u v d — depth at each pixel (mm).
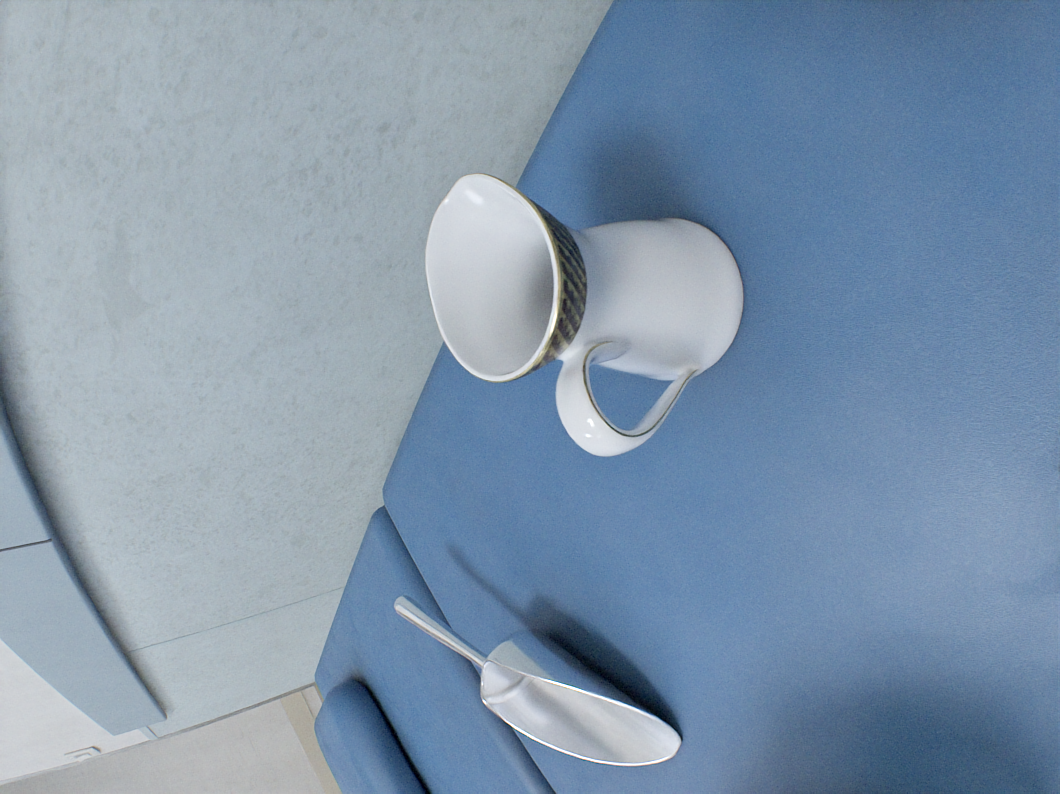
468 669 424
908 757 158
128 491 422
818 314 177
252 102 257
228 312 363
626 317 167
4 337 242
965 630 144
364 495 707
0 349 245
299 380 468
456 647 312
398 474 439
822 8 148
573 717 293
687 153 206
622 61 220
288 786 2448
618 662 277
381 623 530
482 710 407
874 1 133
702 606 232
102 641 531
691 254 182
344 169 334
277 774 2469
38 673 481
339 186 343
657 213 222
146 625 610
